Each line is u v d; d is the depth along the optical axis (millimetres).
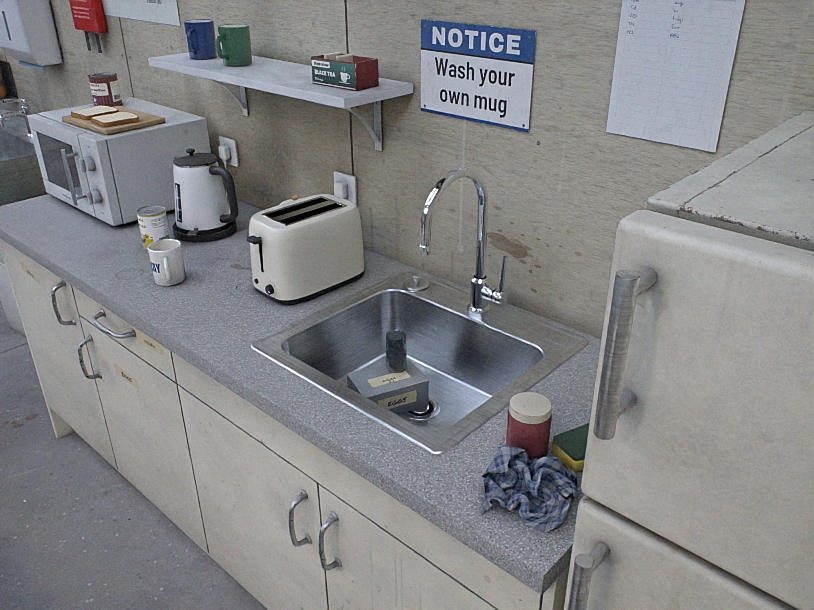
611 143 1366
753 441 686
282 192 2151
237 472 1657
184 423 1777
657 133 1295
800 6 1078
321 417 1295
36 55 2761
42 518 2313
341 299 1704
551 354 1478
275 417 1350
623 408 742
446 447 1213
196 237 2005
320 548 1402
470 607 1198
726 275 647
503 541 1033
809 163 847
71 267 1871
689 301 680
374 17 1662
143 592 2054
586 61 1343
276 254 1617
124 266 1875
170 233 2075
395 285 1764
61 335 2202
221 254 1941
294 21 1852
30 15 2703
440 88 1598
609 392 707
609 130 1356
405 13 1596
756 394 667
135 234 2070
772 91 1145
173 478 1965
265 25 1936
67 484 2453
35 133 2241
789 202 729
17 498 2394
